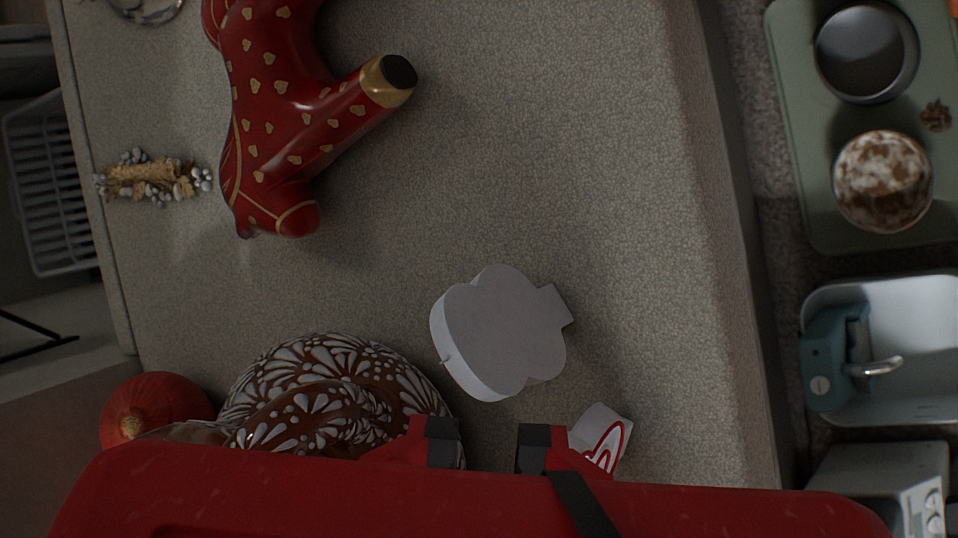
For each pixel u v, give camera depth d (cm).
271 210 42.8
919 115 111.6
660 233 36.2
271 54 40.6
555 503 21.5
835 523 21.1
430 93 40.9
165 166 50.7
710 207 35.7
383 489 21.5
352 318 46.5
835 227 120.9
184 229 52.7
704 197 35.3
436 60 40.4
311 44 42.2
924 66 109.9
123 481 20.6
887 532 20.4
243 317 51.3
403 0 40.7
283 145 40.9
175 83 50.5
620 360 38.4
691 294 36.0
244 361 52.1
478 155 40.2
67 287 203.9
